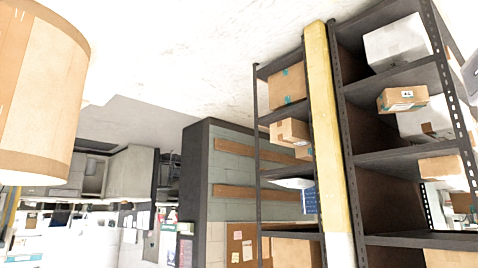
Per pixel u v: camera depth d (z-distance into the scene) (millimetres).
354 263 1245
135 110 3016
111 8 392
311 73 1571
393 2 1350
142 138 4092
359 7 1528
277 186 3709
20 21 360
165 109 2986
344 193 1326
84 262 8825
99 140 4206
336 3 1500
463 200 1663
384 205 1567
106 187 4757
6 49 343
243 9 1545
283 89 1919
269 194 3521
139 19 414
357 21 1481
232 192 3107
